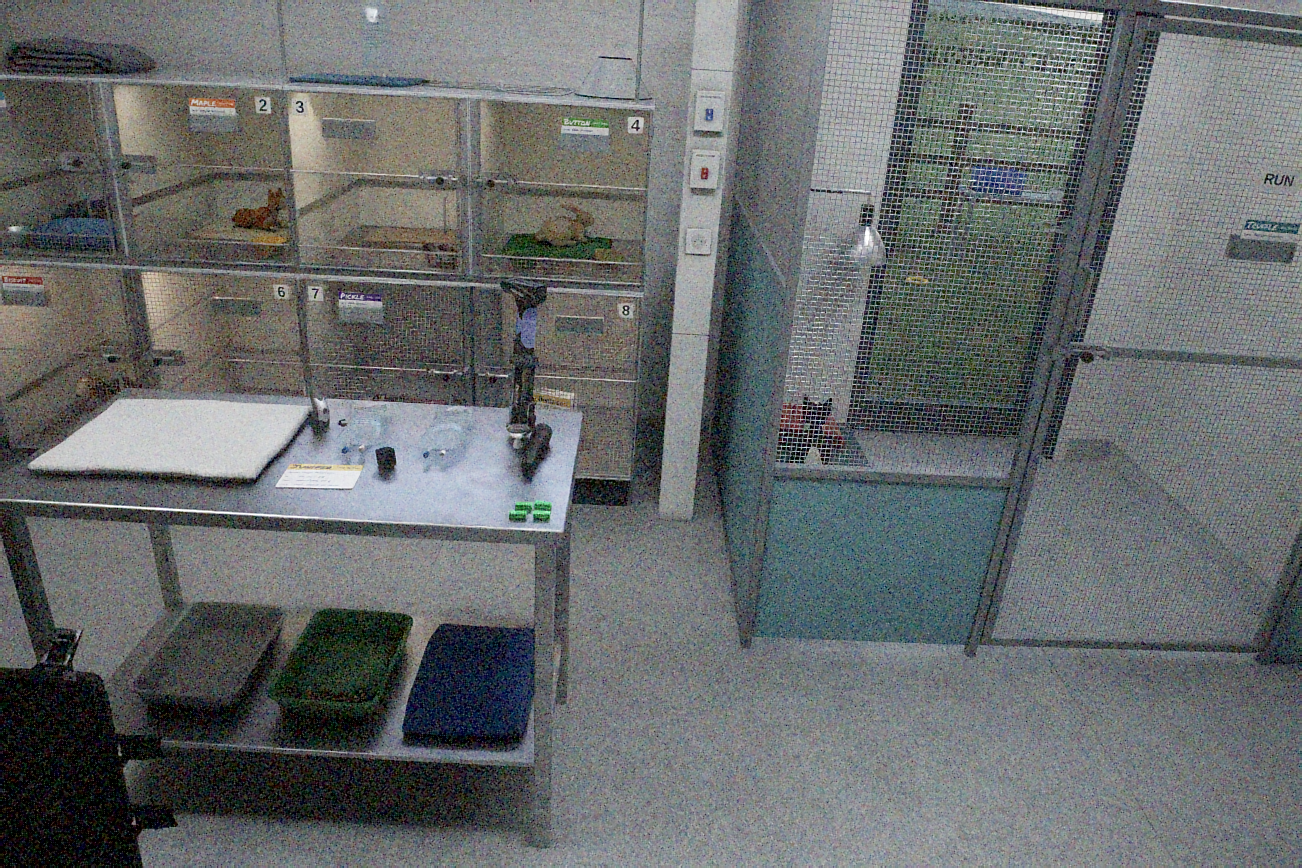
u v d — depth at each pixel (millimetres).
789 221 2326
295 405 2002
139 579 2810
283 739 1900
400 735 1937
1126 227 3681
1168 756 2364
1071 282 2239
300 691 2028
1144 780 2278
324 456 1833
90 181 2852
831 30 3363
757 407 2690
